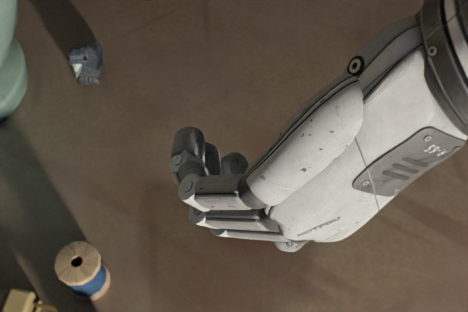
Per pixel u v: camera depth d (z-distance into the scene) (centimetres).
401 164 22.0
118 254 40.1
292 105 47.3
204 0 53.8
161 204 42.2
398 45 19.8
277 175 21.9
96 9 52.9
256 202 22.8
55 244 40.4
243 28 51.9
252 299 38.5
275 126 46.2
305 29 52.0
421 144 21.0
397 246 40.8
